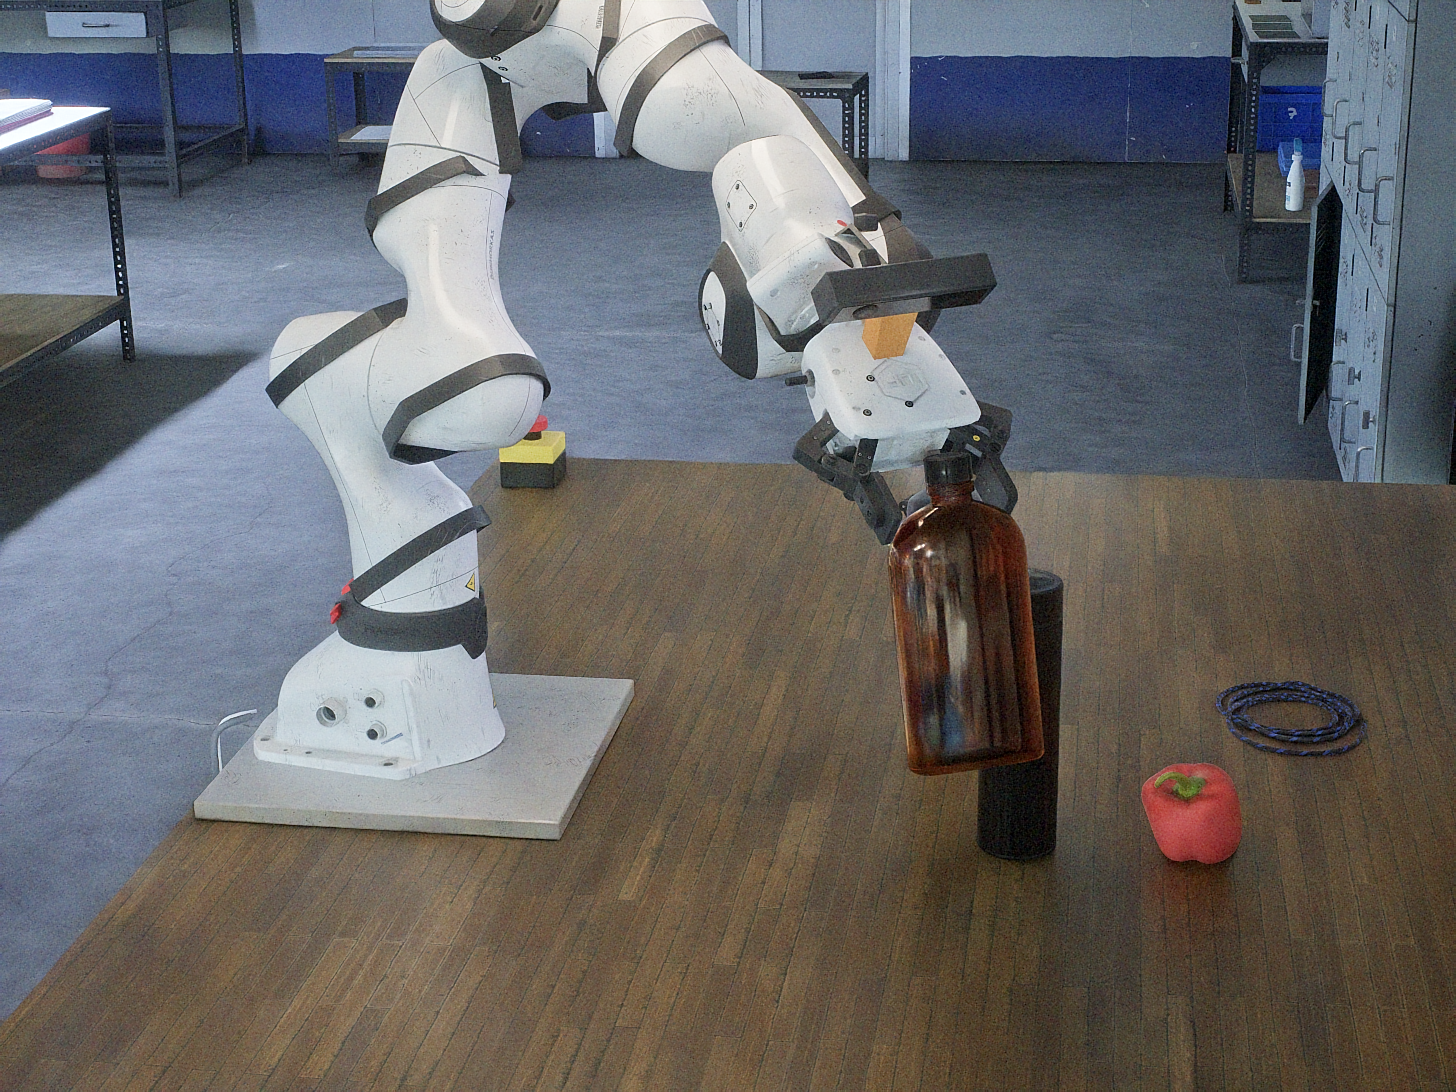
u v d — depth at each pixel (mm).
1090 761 2131
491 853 1976
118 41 10774
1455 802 2037
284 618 5068
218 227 9193
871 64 10284
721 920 1857
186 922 1869
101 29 9620
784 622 2479
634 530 2775
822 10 10245
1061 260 8355
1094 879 1913
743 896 1895
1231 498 2851
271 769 2102
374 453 2054
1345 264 5648
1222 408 6504
